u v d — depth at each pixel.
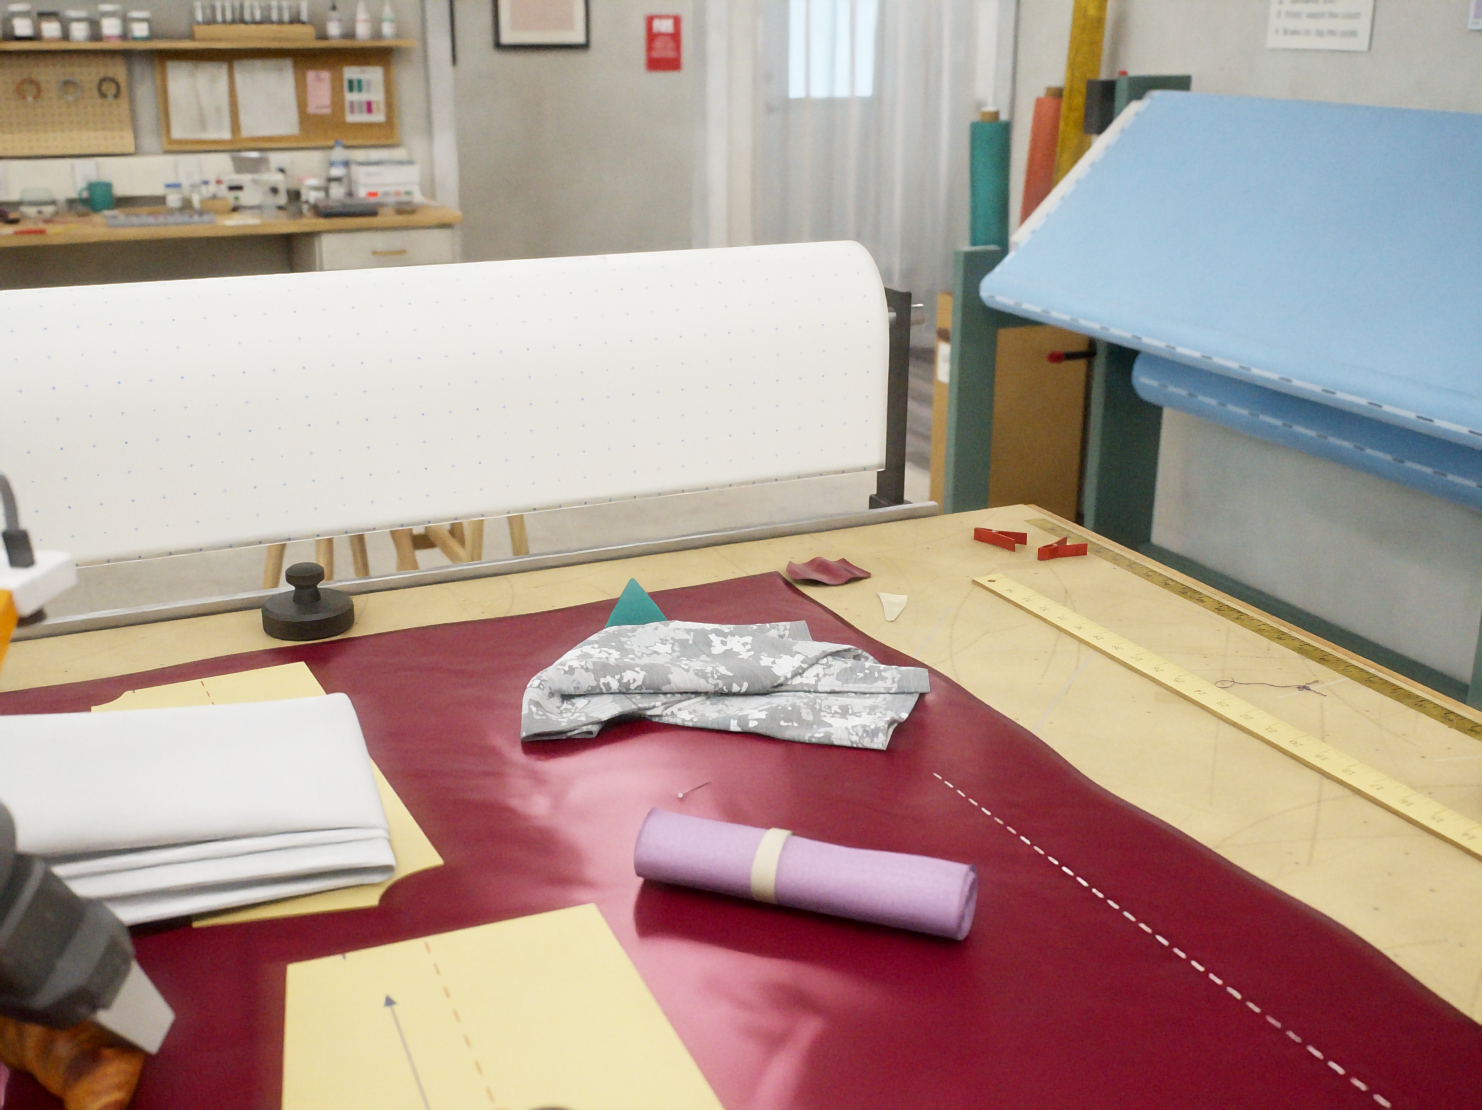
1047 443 4.313
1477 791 1.110
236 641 1.365
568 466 1.553
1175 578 1.523
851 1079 0.809
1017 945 0.925
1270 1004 0.871
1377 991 0.882
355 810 0.989
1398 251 2.747
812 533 1.649
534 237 7.575
